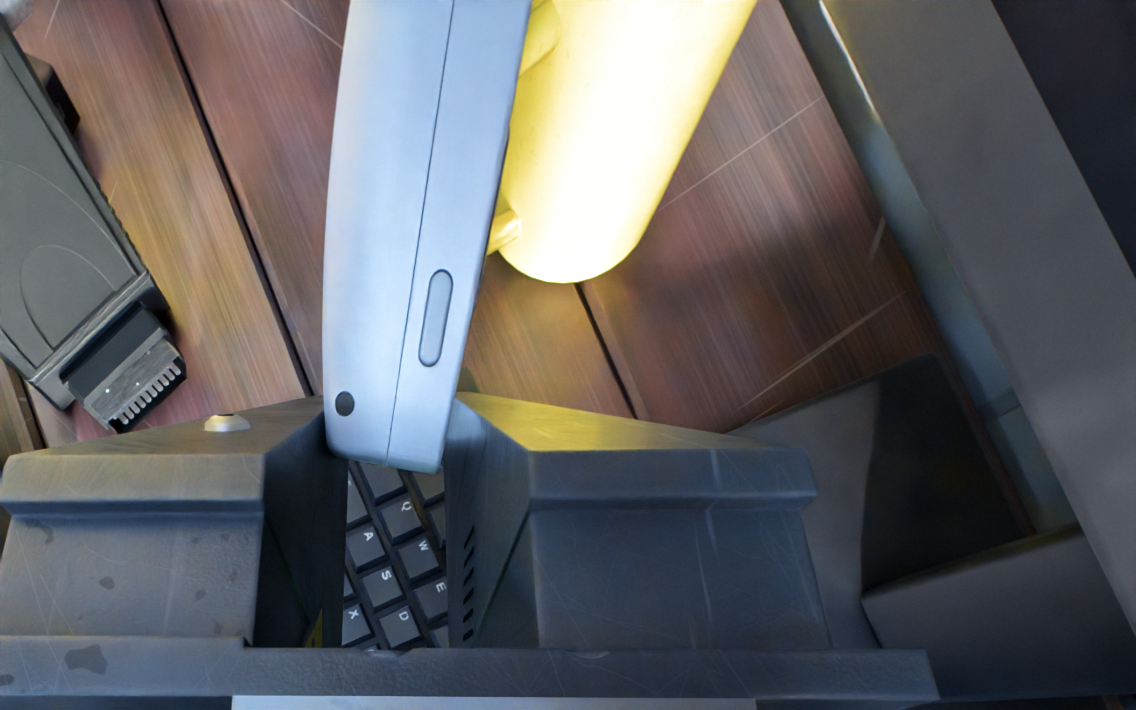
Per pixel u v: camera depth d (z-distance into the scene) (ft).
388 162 0.182
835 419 0.668
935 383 0.660
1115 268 0.323
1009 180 0.352
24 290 0.614
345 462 0.380
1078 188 0.325
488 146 0.179
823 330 0.712
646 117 0.531
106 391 0.724
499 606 0.191
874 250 0.711
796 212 0.722
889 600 0.611
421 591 0.670
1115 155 0.307
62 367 0.728
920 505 0.655
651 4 0.446
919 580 0.572
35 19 0.825
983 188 0.365
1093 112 0.309
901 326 0.704
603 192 0.605
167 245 0.791
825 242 0.717
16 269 0.590
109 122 0.807
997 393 0.723
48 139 0.524
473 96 0.174
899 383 0.664
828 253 0.716
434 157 0.181
